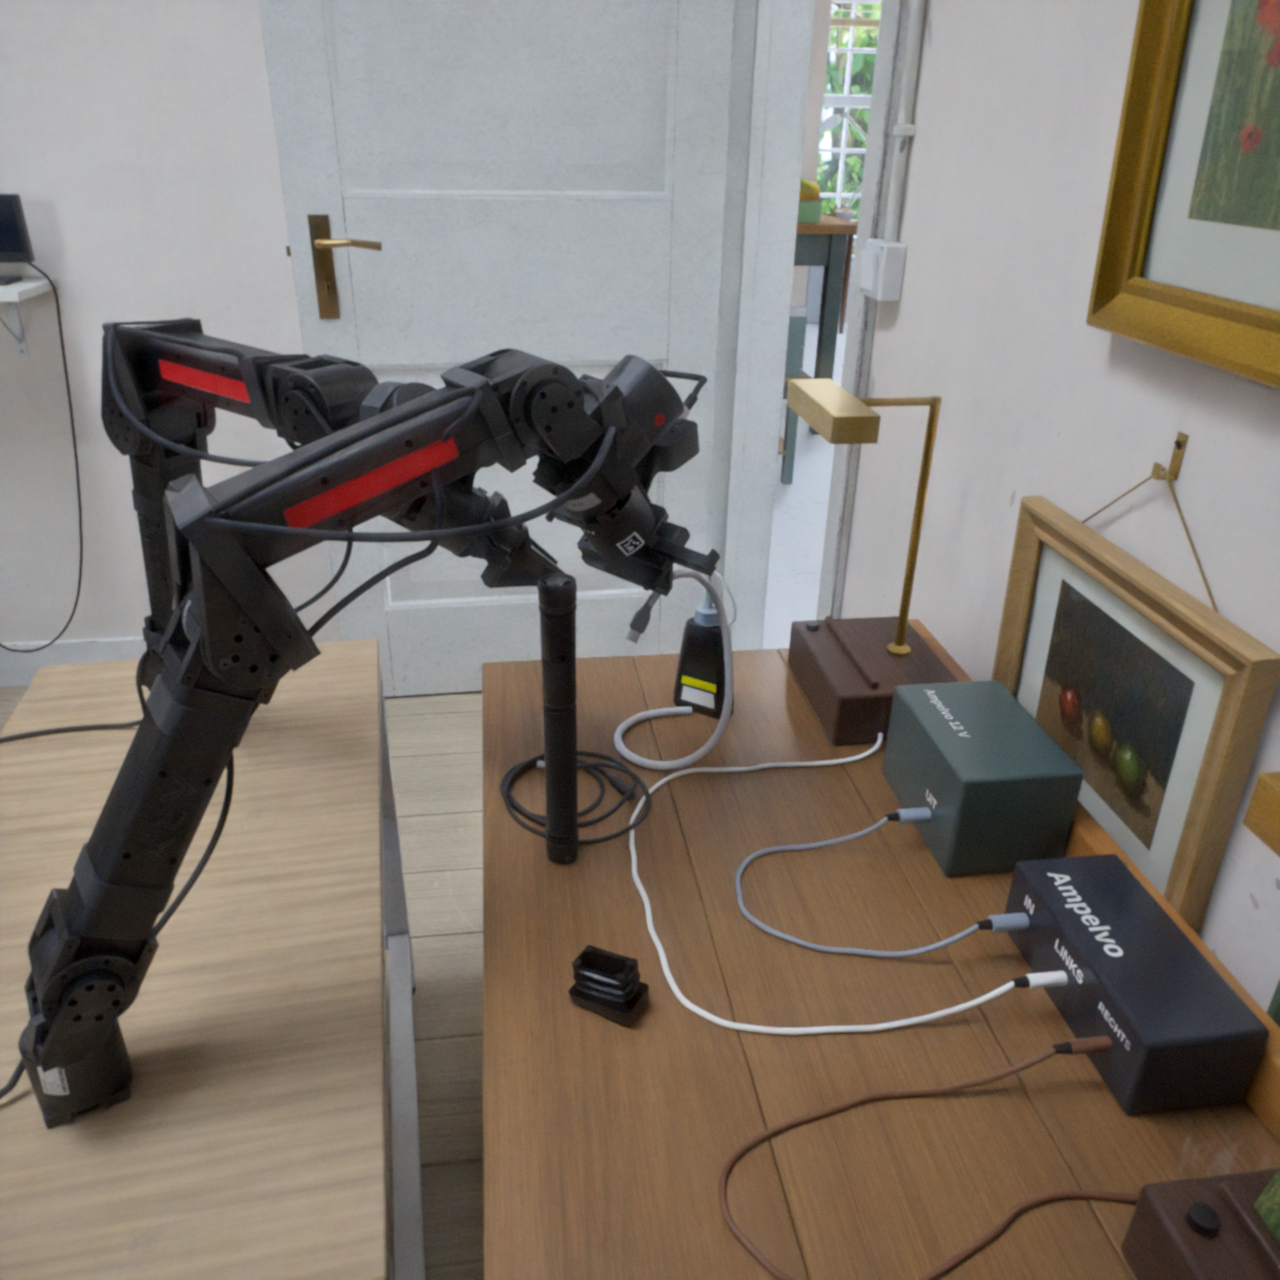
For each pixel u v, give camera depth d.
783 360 2.318
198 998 0.811
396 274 2.050
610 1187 0.575
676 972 0.722
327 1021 0.792
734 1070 0.648
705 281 2.159
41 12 1.921
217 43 1.980
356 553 2.296
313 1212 0.654
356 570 2.314
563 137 1.994
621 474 0.762
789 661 1.126
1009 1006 0.699
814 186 4.325
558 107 1.969
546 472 0.769
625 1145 0.599
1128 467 0.814
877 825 0.837
